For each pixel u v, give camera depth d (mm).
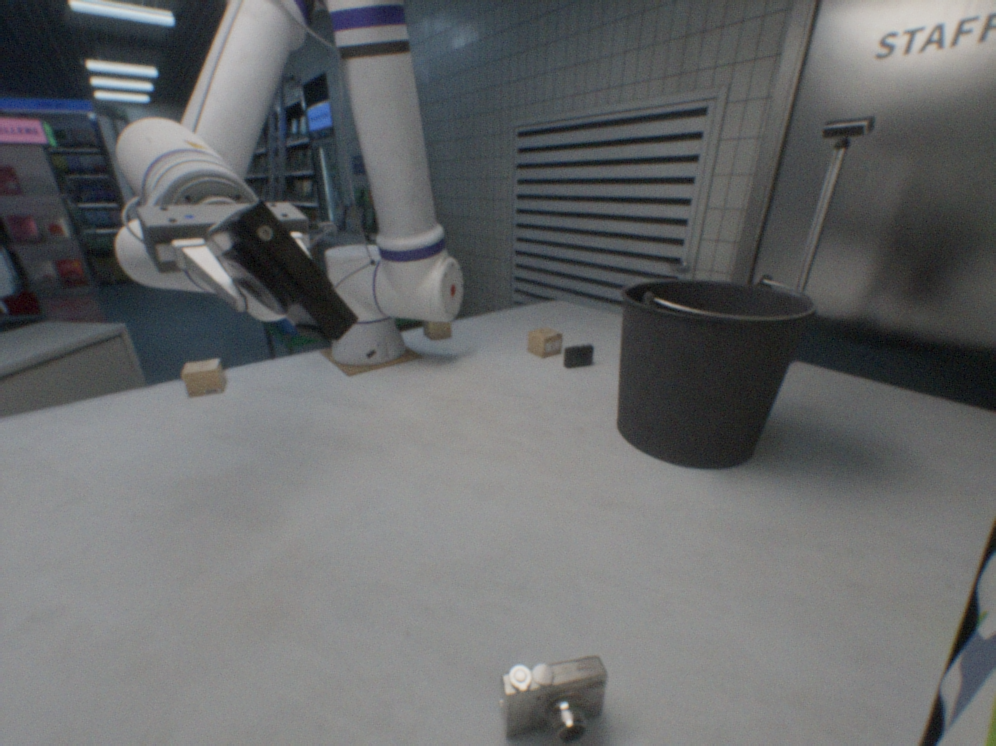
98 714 404
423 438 837
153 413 934
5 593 524
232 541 598
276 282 322
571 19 1767
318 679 431
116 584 535
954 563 558
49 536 609
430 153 2785
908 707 406
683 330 653
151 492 695
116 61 5069
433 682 428
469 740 384
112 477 731
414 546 589
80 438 843
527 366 1162
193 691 422
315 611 500
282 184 4497
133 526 626
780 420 893
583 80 1795
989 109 1009
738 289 833
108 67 5171
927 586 526
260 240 310
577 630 477
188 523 631
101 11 3440
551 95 1939
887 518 633
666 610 499
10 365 1292
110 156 5492
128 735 388
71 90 6578
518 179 2248
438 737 386
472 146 2447
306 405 964
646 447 781
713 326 630
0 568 558
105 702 413
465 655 453
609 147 1779
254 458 779
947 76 1046
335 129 3828
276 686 426
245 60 679
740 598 513
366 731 390
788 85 1269
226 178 441
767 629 477
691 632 474
